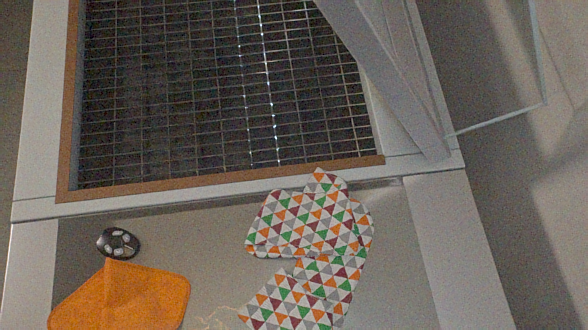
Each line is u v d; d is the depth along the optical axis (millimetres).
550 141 684
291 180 706
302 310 621
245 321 625
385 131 739
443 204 694
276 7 885
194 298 639
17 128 1757
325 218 678
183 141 771
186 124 776
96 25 867
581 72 607
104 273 629
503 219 845
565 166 658
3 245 1580
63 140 731
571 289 681
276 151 764
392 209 690
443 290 644
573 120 631
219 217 685
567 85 635
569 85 631
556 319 727
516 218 801
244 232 676
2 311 635
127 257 653
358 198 697
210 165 754
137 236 674
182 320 628
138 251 661
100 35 858
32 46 805
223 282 648
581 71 607
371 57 469
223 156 753
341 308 631
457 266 658
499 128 821
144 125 783
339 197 685
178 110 795
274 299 636
